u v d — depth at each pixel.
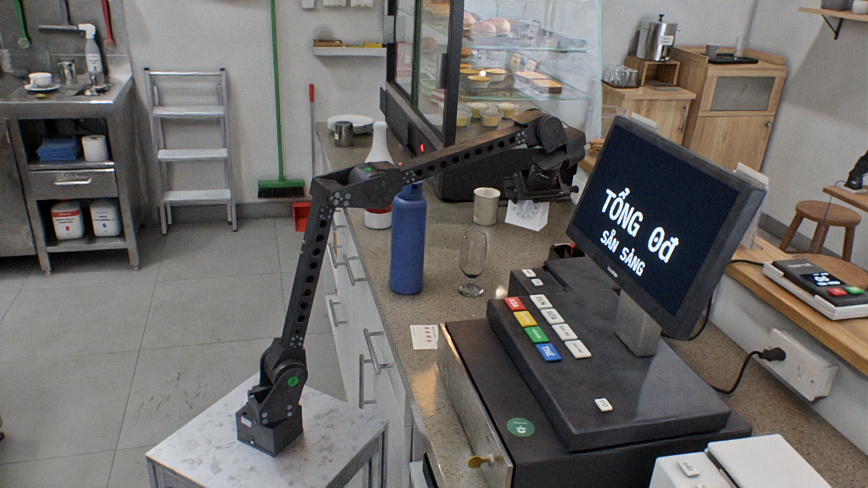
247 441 1.302
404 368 1.229
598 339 1.090
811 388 1.133
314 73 3.756
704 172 0.871
